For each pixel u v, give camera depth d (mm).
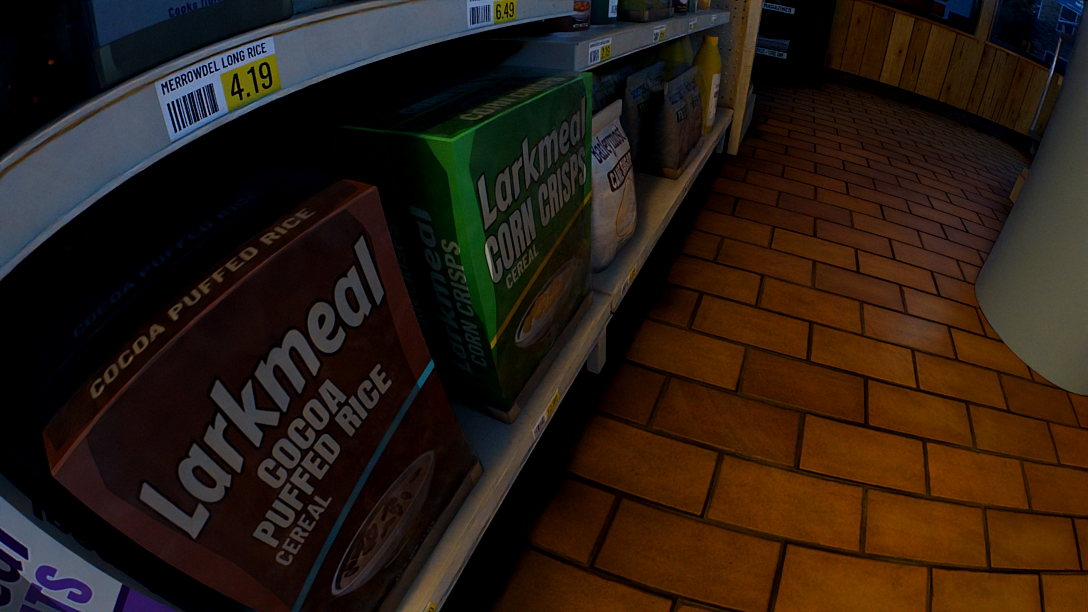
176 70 84
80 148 55
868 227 1063
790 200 1130
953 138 2056
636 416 581
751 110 1535
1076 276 574
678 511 476
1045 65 2024
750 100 1482
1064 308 605
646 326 719
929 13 2189
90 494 51
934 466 527
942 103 2459
